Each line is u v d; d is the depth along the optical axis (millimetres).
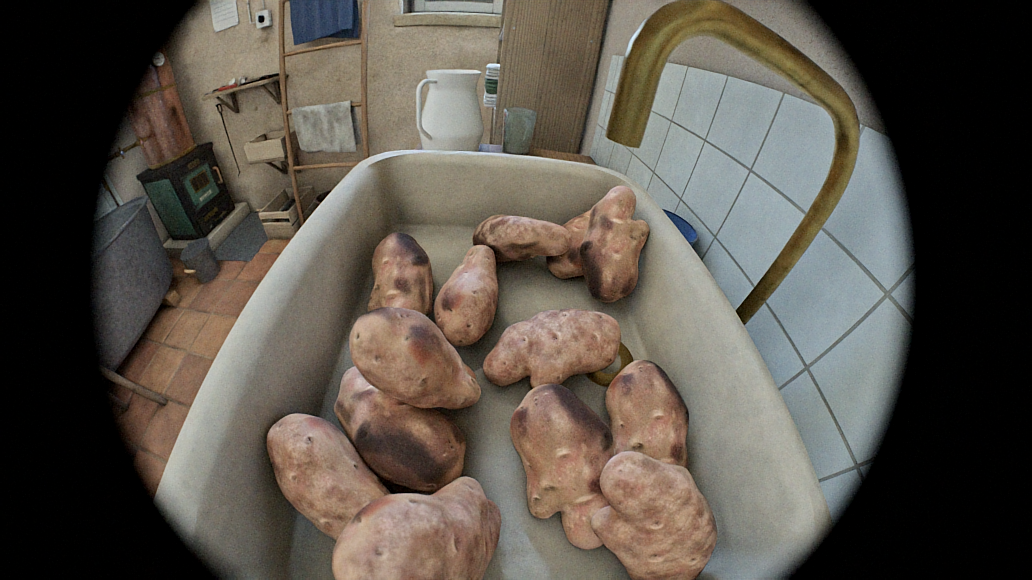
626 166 559
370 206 288
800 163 177
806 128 162
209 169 1231
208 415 85
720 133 285
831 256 153
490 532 111
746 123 238
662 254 241
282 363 142
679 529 93
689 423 180
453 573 72
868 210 115
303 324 170
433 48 1172
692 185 355
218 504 70
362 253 277
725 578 84
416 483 130
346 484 109
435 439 143
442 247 349
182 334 907
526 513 156
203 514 60
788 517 77
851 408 117
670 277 228
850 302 133
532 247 277
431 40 1142
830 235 153
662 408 166
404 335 131
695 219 353
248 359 116
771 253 223
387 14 1015
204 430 80
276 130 1354
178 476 61
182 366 800
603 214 264
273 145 1206
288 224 1435
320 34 945
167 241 1234
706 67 291
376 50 1141
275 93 1183
